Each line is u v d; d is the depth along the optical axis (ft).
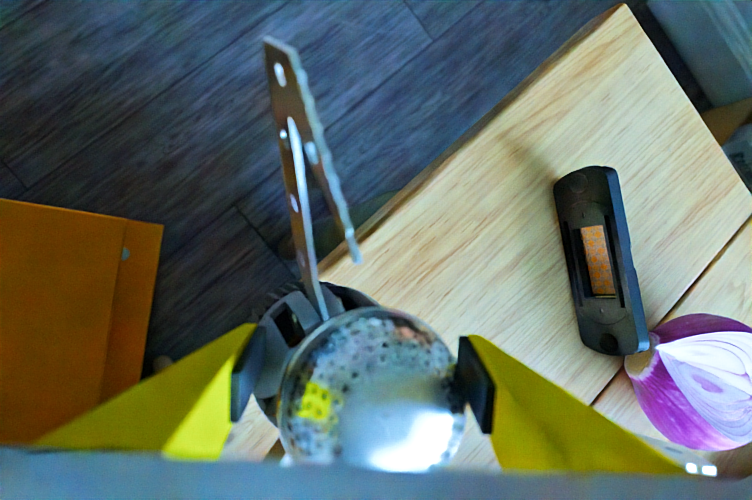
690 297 1.351
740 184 1.418
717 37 4.304
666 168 1.351
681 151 1.367
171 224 3.373
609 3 4.418
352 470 0.171
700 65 4.529
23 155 3.161
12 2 3.186
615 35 1.328
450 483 0.167
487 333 1.187
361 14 3.802
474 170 1.199
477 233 1.193
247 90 3.549
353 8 3.788
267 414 0.518
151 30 3.399
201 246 3.417
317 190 3.647
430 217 1.163
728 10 4.162
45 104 3.208
